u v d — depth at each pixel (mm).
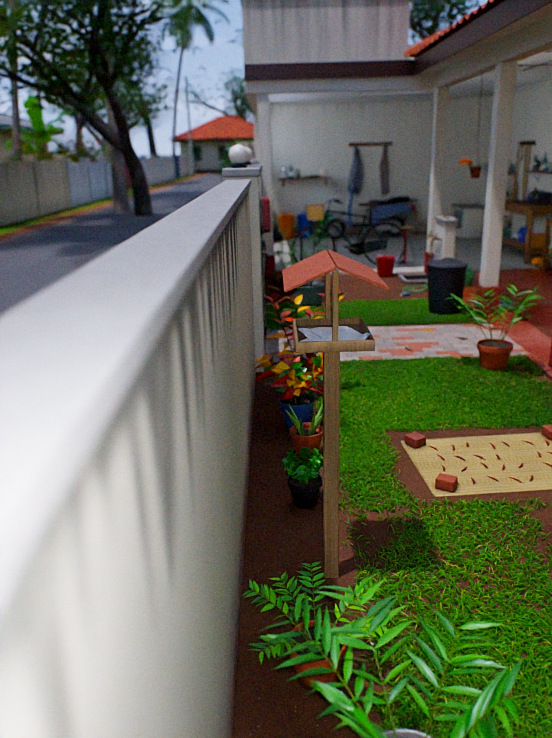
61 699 481
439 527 3061
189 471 1210
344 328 2510
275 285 8854
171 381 1027
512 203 10341
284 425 4294
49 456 419
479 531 3048
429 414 4373
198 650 1266
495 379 5015
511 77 6248
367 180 13534
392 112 13111
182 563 1093
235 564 2351
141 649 760
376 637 2377
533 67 8370
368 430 4130
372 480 3502
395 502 3308
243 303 3525
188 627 1141
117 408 675
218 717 1607
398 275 9120
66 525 503
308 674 1619
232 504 2285
